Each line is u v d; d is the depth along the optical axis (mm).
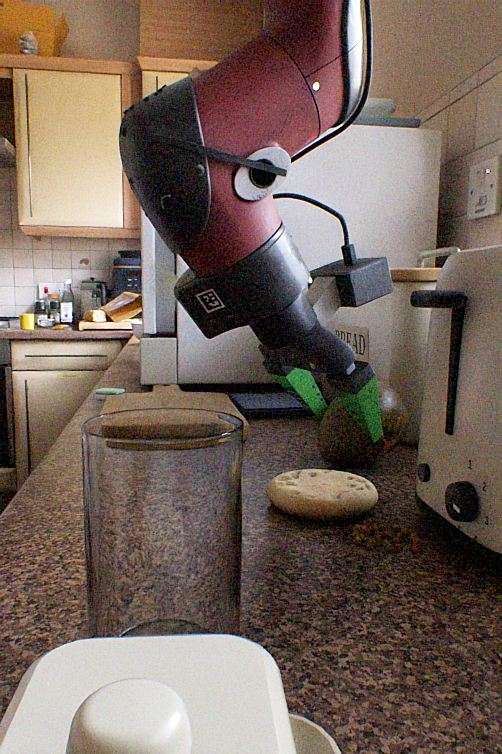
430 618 300
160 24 2954
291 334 499
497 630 290
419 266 852
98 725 106
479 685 248
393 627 291
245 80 418
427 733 220
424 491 422
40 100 2848
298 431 717
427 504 417
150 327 983
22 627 288
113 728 105
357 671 257
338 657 267
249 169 428
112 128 2912
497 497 337
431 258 1037
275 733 133
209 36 2995
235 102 416
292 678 251
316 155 984
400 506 461
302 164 983
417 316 626
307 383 588
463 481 360
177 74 2850
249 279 461
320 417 602
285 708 145
